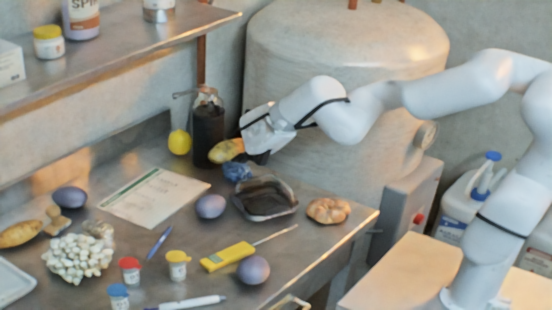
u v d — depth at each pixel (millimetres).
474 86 1071
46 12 1310
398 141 1750
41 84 1100
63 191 1458
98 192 1548
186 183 1594
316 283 1501
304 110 1253
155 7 1329
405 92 1154
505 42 2230
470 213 2266
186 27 1339
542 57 2181
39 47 1167
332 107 1226
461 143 2547
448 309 1364
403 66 1589
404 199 1820
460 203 2287
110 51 1224
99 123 1595
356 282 2093
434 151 2637
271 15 1697
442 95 1109
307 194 1590
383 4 1799
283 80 1648
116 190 1559
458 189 2356
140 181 1590
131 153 1697
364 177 1790
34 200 1503
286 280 1334
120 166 1645
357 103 1261
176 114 1819
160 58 1661
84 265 1238
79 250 1263
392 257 1510
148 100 1701
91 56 1202
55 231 1394
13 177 1445
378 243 1960
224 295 1286
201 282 1314
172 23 1354
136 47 1244
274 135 1319
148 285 1295
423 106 1137
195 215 1498
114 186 1572
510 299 1359
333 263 1525
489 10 2199
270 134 1325
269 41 1636
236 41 1878
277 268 1363
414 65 1602
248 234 1452
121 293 1181
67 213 1472
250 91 1777
